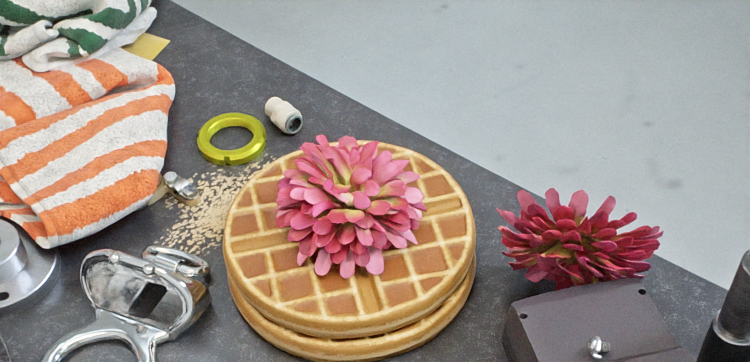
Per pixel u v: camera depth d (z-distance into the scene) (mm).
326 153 682
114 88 843
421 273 675
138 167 748
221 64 871
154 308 705
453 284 674
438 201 713
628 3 2349
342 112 829
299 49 2321
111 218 735
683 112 2129
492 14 2358
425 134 2136
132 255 746
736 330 593
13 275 720
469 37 2315
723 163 2035
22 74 834
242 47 884
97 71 819
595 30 2302
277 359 683
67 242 724
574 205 621
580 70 2226
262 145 802
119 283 719
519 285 711
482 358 675
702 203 1976
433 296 663
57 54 826
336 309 661
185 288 674
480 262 726
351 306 661
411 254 685
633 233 631
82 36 829
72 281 734
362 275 680
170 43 891
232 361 684
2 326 712
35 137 768
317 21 2378
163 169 799
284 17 2392
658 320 605
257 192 727
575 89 2191
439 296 667
